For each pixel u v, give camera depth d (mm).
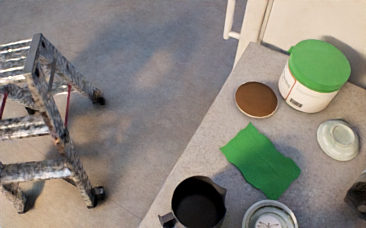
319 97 496
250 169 486
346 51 573
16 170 1127
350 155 487
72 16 2115
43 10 2183
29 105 1472
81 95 1690
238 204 457
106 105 1647
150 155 1473
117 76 1764
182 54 1855
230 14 714
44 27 2059
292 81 512
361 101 565
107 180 1402
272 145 509
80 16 2109
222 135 527
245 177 479
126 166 1442
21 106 1657
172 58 1837
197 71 1773
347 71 479
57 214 1306
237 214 449
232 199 462
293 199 459
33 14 2162
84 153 1483
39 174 1118
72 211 1315
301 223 436
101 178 1407
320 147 509
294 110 554
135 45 1910
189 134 1536
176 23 2026
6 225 1268
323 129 515
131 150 1490
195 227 438
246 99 548
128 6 2154
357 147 494
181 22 2031
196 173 488
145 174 1418
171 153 1478
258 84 568
